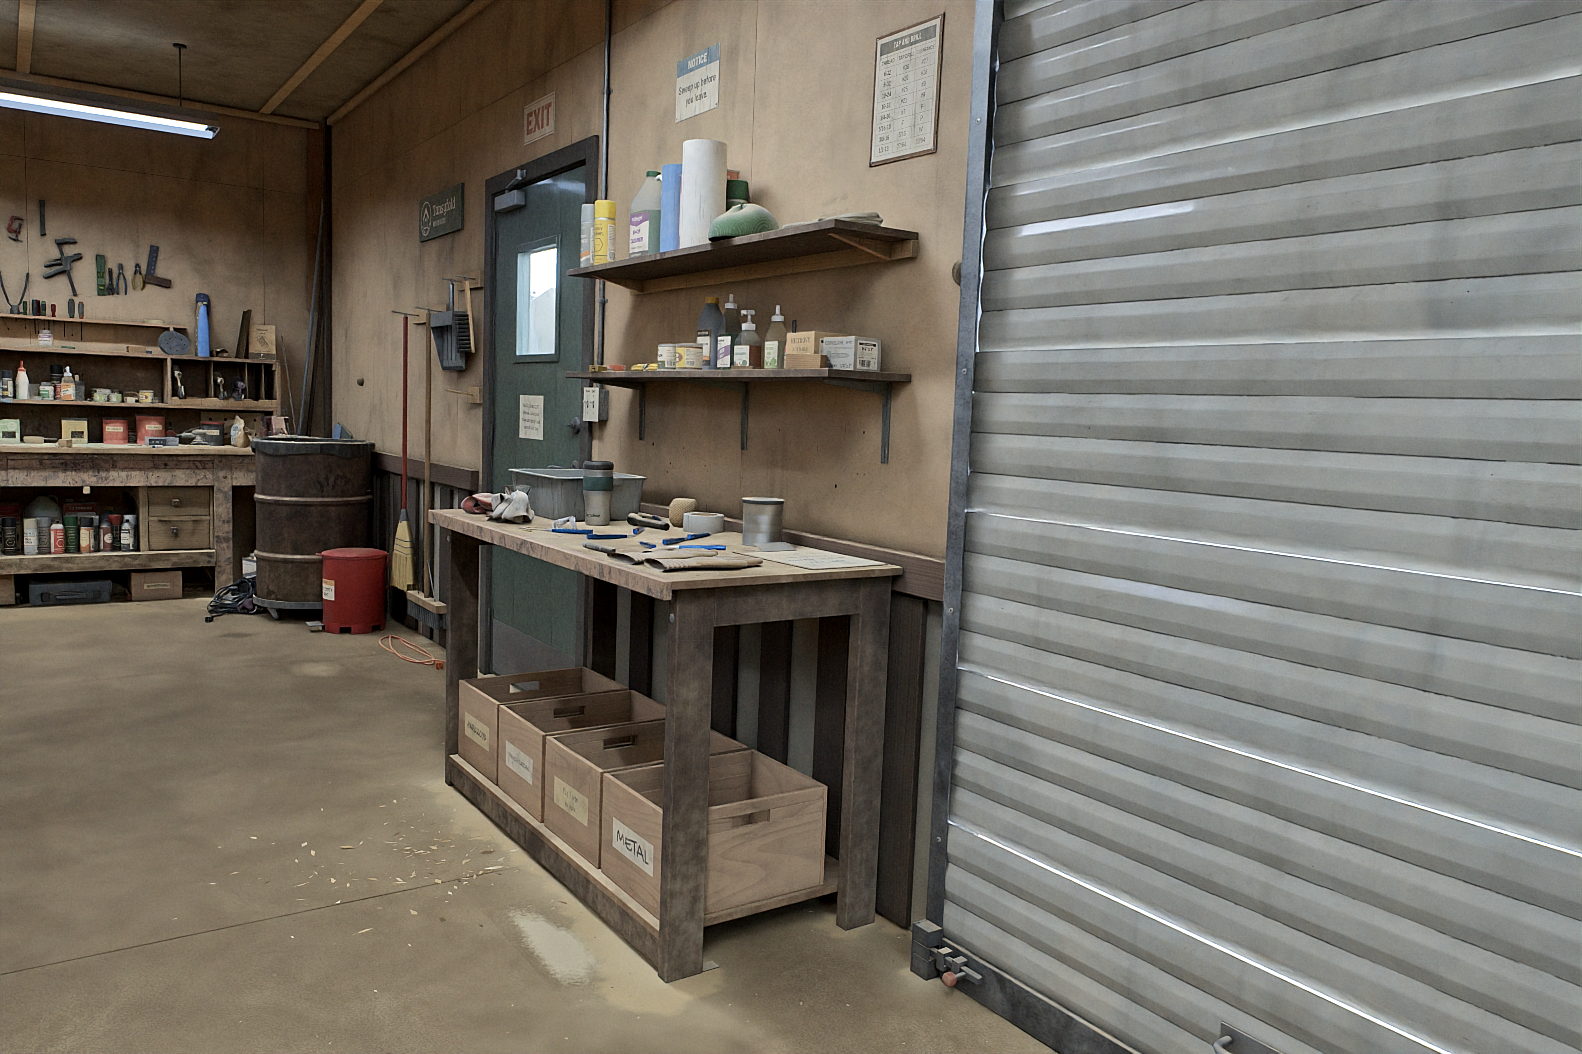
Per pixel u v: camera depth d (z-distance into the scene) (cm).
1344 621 170.1
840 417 280.5
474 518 323.4
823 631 285.4
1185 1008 191.8
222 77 615.0
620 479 329.3
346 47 552.8
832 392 282.9
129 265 658.1
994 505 230.4
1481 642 154.4
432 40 523.1
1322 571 172.3
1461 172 156.3
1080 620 211.8
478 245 488.5
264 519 581.1
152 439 646.4
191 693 443.3
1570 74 146.5
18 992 221.7
